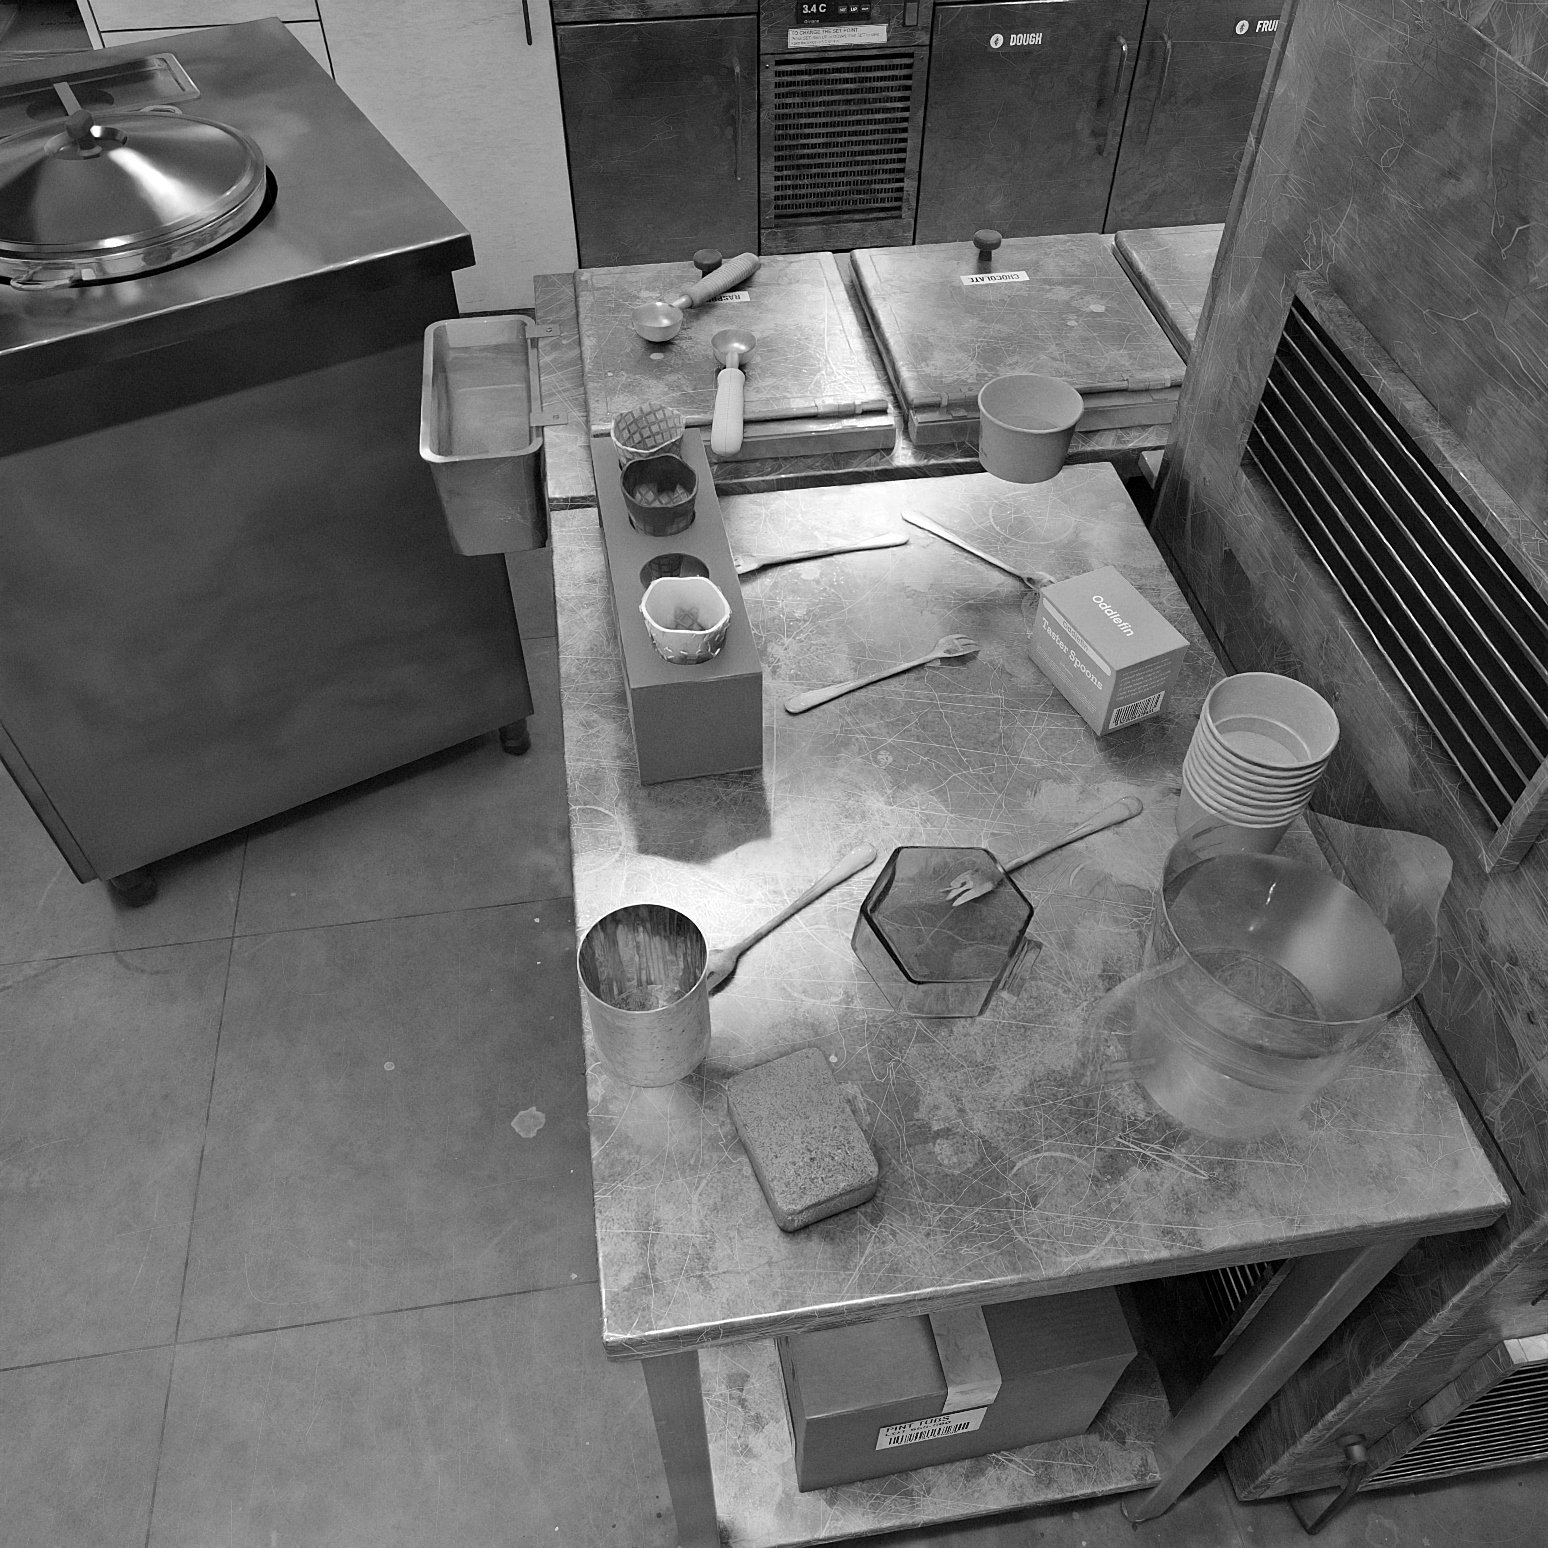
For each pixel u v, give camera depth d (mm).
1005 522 1235
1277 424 1009
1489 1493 1498
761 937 926
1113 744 1048
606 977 863
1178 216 3036
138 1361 1588
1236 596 1151
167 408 1530
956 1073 856
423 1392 1566
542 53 2577
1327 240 946
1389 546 881
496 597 1967
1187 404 1211
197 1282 1650
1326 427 950
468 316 3016
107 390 1482
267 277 1491
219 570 1703
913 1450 1267
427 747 2099
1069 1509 1486
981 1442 1294
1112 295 1451
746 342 1361
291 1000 1920
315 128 1752
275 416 1603
